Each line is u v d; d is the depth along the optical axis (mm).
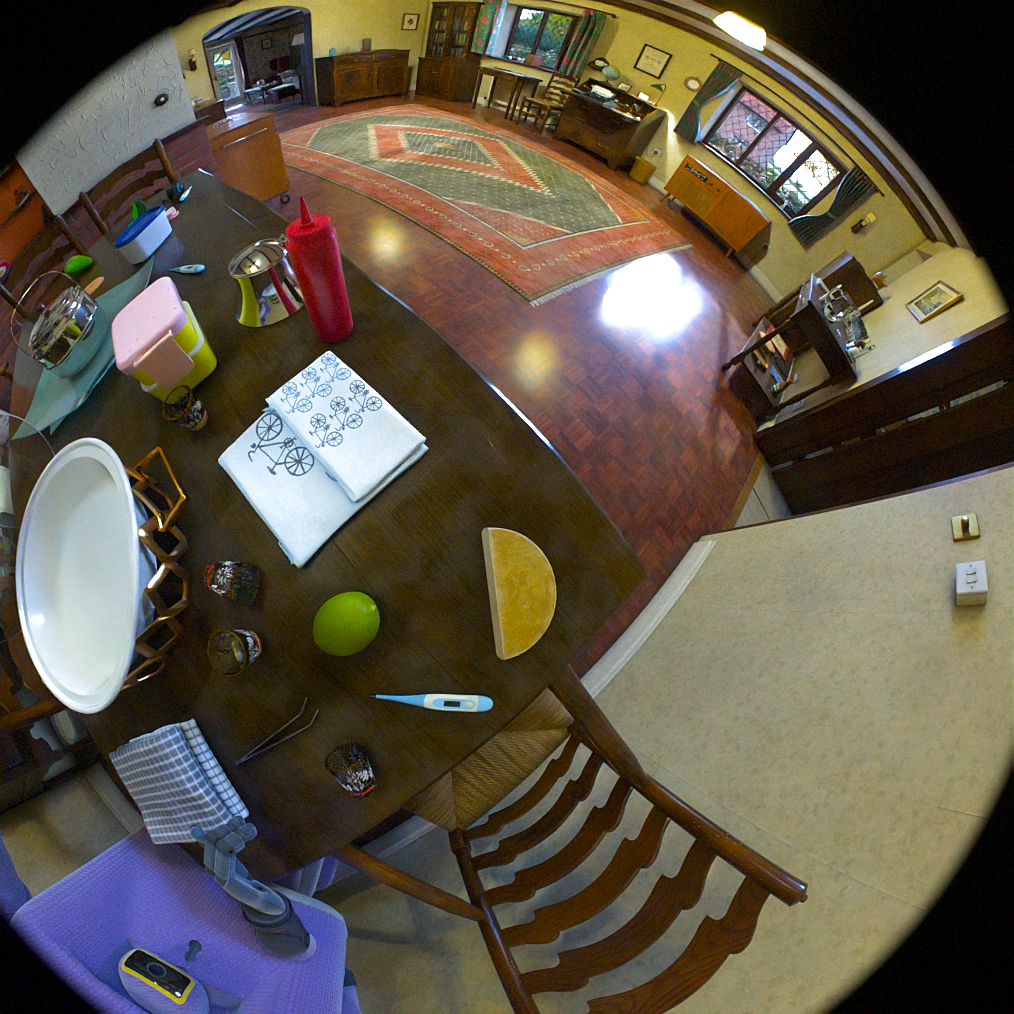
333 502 332
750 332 1677
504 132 1692
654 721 715
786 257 1451
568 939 298
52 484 193
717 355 1513
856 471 895
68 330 192
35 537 185
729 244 1709
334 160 1316
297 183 1244
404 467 349
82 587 235
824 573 544
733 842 219
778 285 1787
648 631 1076
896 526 351
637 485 1268
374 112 1548
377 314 377
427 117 1607
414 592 346
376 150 1386
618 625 1186
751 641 645
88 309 214
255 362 345
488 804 611
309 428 333
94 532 247
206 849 172
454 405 376
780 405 1290
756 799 321
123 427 302
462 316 1242
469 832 582
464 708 328
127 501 206
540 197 1488
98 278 284
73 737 569
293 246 206
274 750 299
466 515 363
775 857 197
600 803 600
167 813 201
